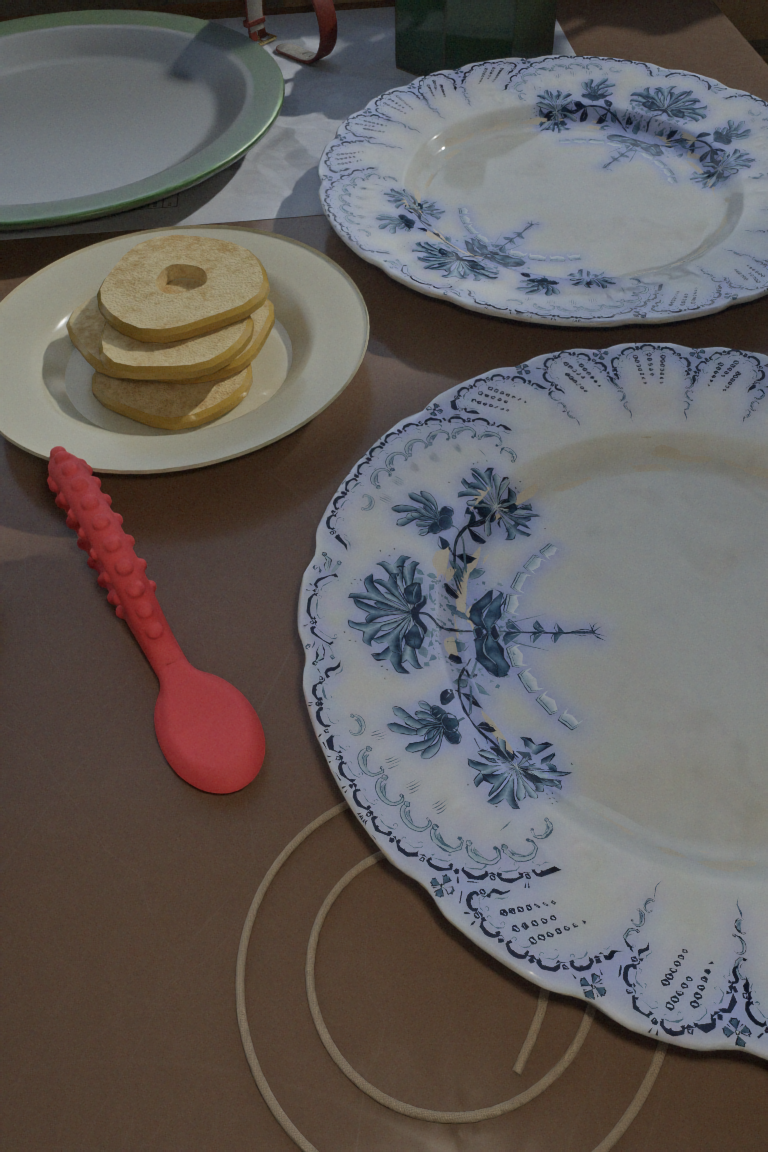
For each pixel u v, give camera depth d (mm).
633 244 447
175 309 368
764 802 262
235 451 344
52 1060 233
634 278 414
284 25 645
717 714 280
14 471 369
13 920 255
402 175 479
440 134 508
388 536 313
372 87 579
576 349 368
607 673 291
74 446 350
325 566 302
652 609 306
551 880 238
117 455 346
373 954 247
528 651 297
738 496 337
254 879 261
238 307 368
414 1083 227
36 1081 230
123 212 492
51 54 597
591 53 602
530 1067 229
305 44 623
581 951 224
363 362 406
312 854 265
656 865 243
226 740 278
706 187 479
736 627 300
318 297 409
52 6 675
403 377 399
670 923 230
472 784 257
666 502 336
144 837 269
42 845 269
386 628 290
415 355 408
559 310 391
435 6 544
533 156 504
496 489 333
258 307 375
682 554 320
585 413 353
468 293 400
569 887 236
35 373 383
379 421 381
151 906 257
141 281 381
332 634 285
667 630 300
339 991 241
